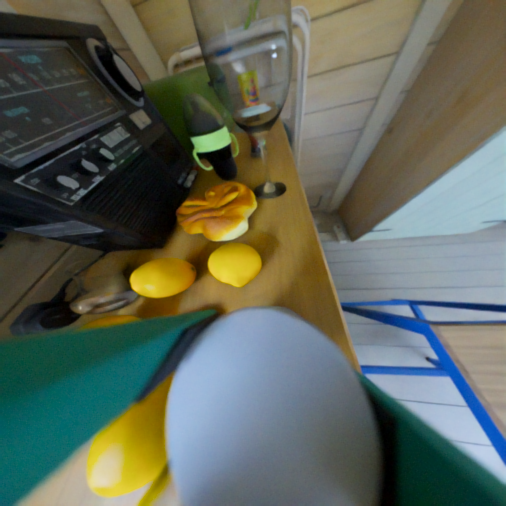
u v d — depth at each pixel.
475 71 0.364
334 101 0.562
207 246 0.209
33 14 0.247
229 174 0.286
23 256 0.211
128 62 0.416
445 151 0.445
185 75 0.273
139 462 0.067
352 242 1.084
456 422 0.558
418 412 0.587
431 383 0.624
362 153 0.753
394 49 0.444
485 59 0.345
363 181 0.868
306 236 0.187
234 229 0.185
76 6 0.309
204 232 0.189
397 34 0.418
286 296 0.148
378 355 0.706
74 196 0.129
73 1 0.304
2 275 0.194
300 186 0.250
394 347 0.712
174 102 0.282
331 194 1.093
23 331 0.148
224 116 0.437
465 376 0.193
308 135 0.682
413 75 0.497
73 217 0.129
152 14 0.383
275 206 0.232
